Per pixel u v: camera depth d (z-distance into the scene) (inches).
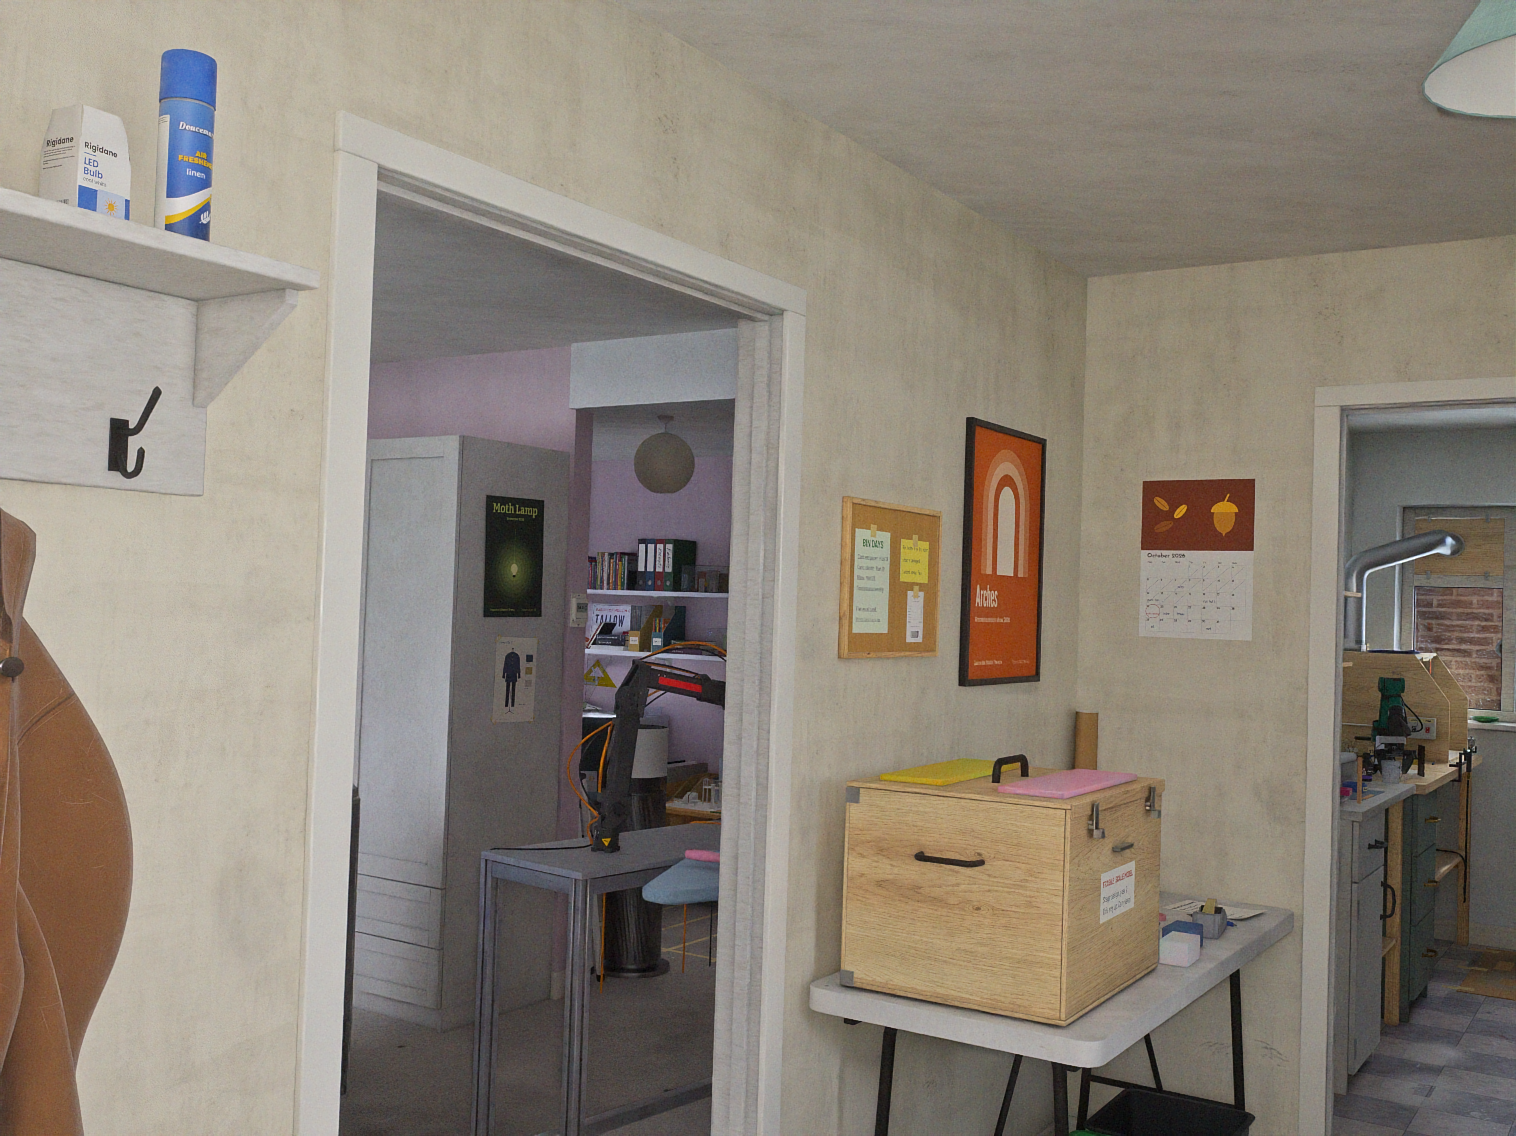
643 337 202.66
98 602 61.33
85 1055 61.09
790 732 107.02
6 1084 53.26
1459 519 275.91
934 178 124.22
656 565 359.60
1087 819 102.19
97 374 60.36
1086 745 153.39
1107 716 155.41
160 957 64.01
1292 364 146.42
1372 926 185.62
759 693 106.45
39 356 58.25
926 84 102.14
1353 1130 164.83
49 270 58.56
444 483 192.65
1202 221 134.83
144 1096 63.44
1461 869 263.39
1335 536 142.96
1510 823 263.00
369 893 197.67
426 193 77.64
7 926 51.41
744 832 106.10
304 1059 70.02
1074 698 156.92
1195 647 150.58
